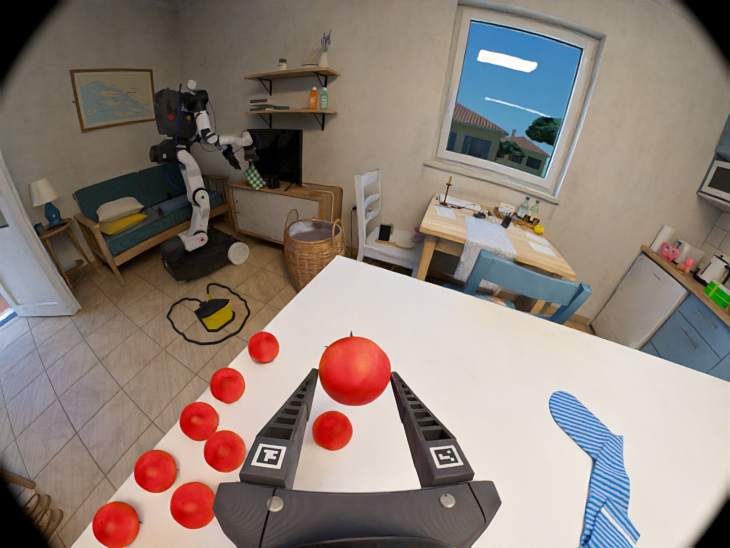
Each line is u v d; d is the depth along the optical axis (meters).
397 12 1.051
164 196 1.950
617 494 0.197
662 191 0.989
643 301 1.143
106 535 0.099
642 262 1.213
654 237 1.156
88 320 1.097
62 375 0.750
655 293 1.046
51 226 0.976
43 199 0.875
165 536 0.144
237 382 0.308
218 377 0.297
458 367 0.426
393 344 0.460
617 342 1.307
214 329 1.292
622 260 1.357
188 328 1.269
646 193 1.056
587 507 0.198
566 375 0.415
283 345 0.424
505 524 0.203
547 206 1.428
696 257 0.911
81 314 1.116
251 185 1.818
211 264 1.685
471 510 0.057
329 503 0.060
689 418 0.281
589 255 1.463
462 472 0.078
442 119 1.461
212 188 2.414
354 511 0.058
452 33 1.051
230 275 1.763
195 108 1.070
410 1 0.986
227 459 0.217
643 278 1.181
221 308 1.314
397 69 1.282
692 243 1.008
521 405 0.359
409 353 0.445
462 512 0.057
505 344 0.484
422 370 0.415
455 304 0.585
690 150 0.760
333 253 1.444
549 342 0.498
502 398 0.372
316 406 0.337
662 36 0.515
